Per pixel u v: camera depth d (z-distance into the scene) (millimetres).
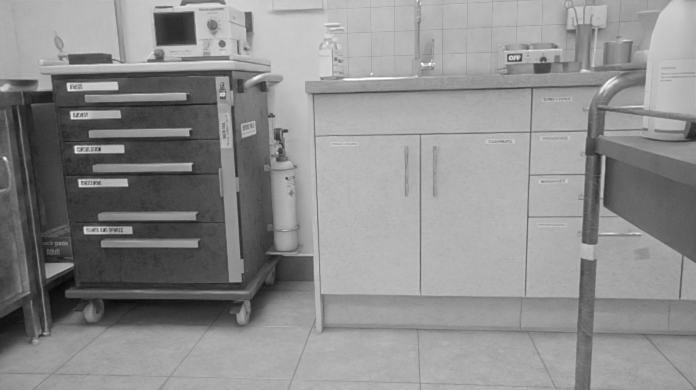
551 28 2380
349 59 2489
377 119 1957
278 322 2239
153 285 2179
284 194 2411
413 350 1972
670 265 1945
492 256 2004
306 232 2666
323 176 2014
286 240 2448
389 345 2015
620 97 1862
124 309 2422
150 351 2024
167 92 2013
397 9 2430
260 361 1924
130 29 2575
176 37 2206
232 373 1849
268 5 2492
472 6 2396
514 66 2093
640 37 2352
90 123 2064
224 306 2420
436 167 1928
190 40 2202
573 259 1976
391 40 2456
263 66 2356
